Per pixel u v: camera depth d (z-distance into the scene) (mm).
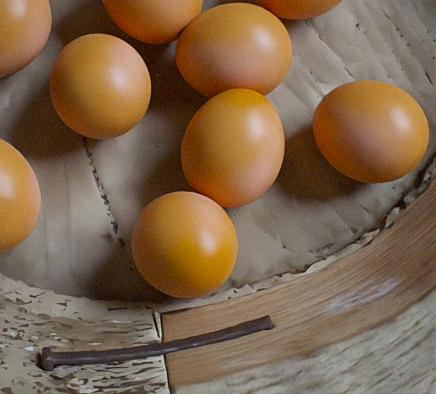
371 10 455
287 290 406
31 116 441
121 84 398
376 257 403
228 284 423
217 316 398
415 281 366
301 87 446
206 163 395
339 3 455
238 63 405
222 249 381
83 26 452
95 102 396
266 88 417
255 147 392
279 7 426
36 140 438
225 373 343
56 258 423
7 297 406
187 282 380
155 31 421
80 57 400
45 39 428
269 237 427
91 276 422
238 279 422
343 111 399
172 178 434
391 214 424
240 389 339
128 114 404
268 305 397
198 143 396
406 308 349
